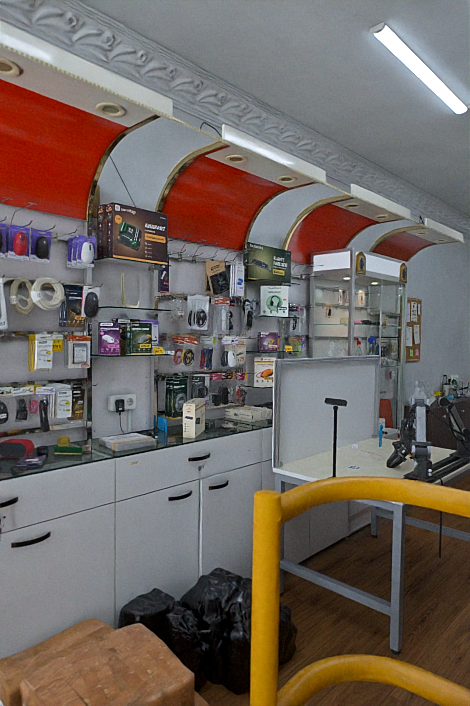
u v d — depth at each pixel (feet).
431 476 8.294
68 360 7.546
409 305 17.258
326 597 9.267
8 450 6.844
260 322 11.364
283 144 11.635
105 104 6.312
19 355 7.339
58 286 7.288
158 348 8.632
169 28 7.890
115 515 7.043
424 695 5.217
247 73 9.214
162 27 7.866
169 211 9.102
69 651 5.634
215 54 8.604
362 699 6.667
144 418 9.061
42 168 7.246
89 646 5.703
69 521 6.525
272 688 4.553
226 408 10.371
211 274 9.797
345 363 10.997
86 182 7.790
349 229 12.843
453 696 5.049
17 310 7.057
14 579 6.019
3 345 7.164
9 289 7.196
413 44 8.242
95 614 6.870
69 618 6.580
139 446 7.530
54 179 7.445
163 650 5.758
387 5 7.282
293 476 8.884
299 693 5.037
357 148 12.808
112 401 8.389
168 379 9.255
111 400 8.389
